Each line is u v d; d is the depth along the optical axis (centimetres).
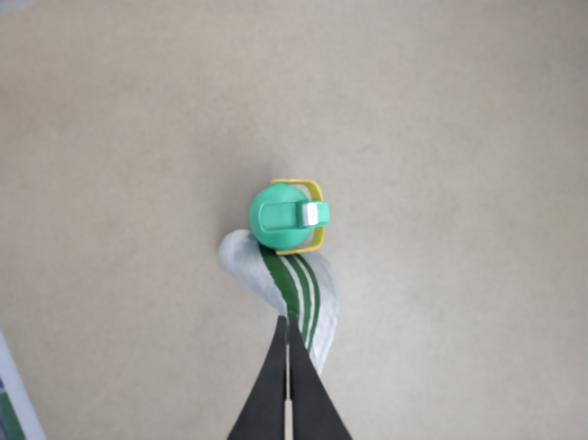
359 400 54.3
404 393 54.6
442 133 54.9
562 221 55.8
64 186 52.1
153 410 52.8
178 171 52.9
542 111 55.7
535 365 55.6
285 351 14.9
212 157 53.2
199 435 53.1
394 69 54.5
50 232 52.0
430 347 54.8
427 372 54.8
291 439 53.8
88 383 52.3
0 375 52.0
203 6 53.1
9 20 51.7
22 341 51.9
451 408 55.0
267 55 53.6
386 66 54.4
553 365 55.8
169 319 52.9
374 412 54.4
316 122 53.9
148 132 52.7
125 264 52.6
